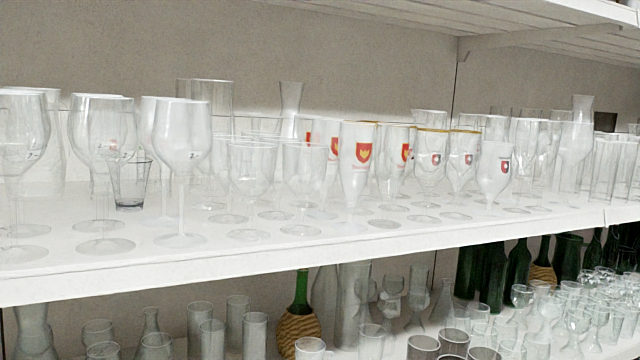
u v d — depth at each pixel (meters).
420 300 1.653
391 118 1.517
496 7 1.067
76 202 0.906
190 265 0.674
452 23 1.324
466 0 1.020
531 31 1.352
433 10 1.184
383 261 1.611
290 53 1.306
